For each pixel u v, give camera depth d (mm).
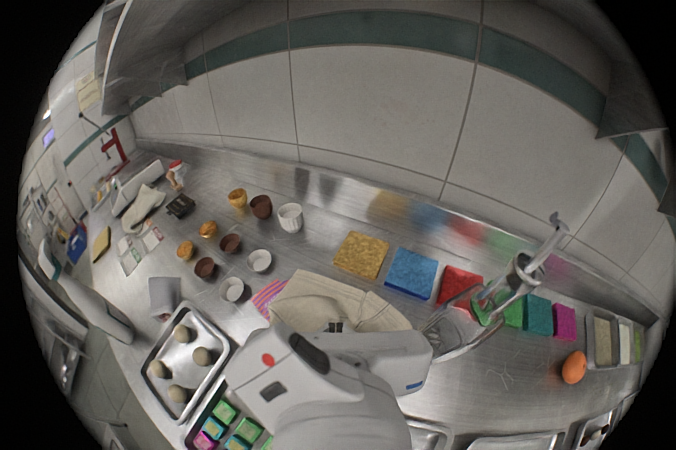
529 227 283
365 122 312
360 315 296
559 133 165
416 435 165
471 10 121
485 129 231
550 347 218
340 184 400
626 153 82
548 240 93
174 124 569
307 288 331
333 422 70
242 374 94
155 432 338
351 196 409
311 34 229
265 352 96
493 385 202
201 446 106
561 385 151
